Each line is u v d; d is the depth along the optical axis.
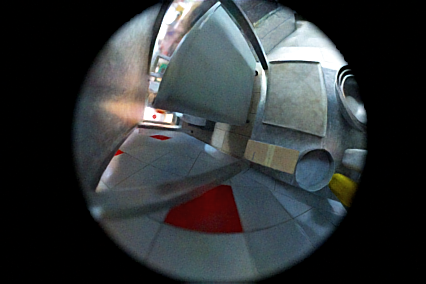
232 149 0.728
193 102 0.212
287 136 0.298
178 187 0.133
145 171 0.236
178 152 0.522
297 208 0.171
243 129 0.664
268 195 0.267
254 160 0.346
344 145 0.100
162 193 0.104
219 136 0.842
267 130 0.364
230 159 0.640
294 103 0.255
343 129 0.104
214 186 0.203
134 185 0.154
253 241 0.091
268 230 0.115
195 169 0.380
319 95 0.167
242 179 0.378
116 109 0.169
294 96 0.251
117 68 0.081
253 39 0.183
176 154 0.482
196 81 0.193
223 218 0.158
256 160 0.340
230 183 0.331
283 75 0.270
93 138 0.059
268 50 0.434
